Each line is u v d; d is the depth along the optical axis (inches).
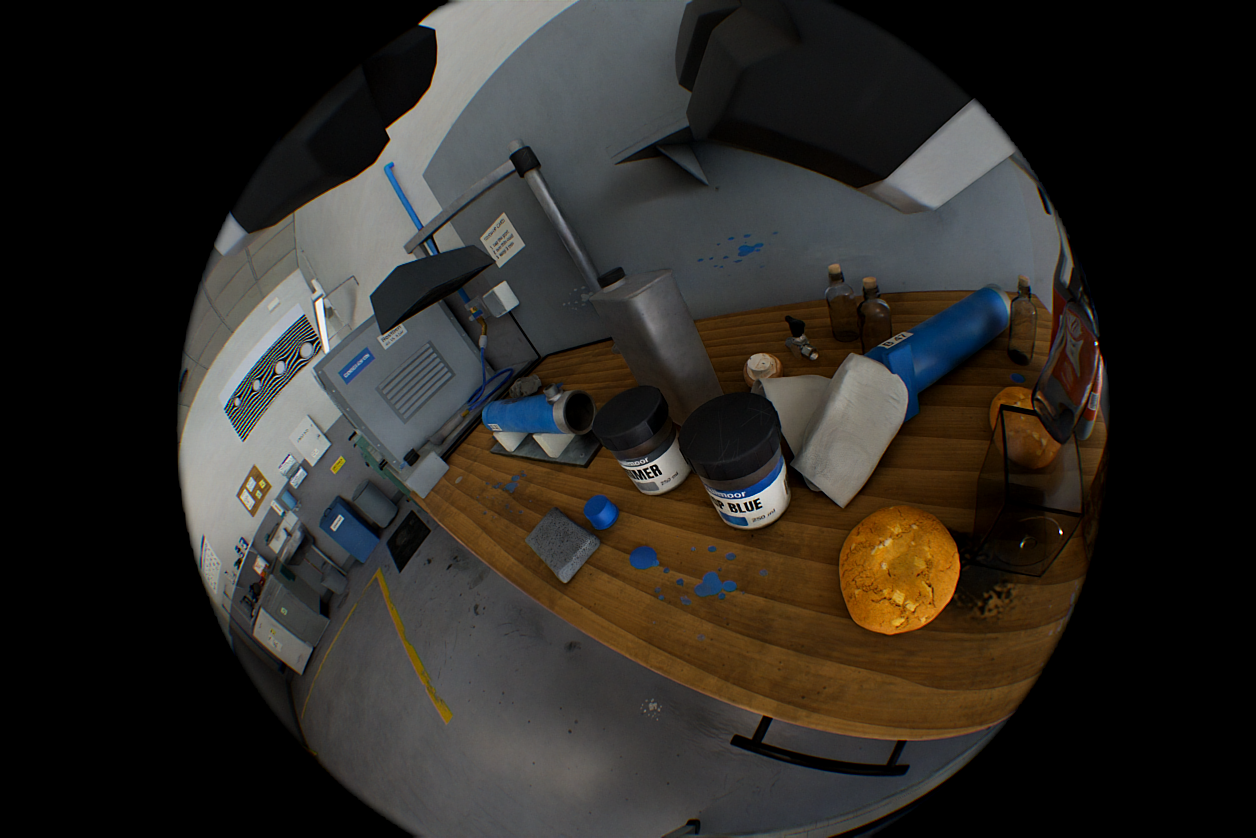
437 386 39.42
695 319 25.75
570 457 17.93
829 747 20.26
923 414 9.54
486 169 22.32
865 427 8.86
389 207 31.68
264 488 75.64
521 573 13.19
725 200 17.61
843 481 9.03
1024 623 2.91
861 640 5.94
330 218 40.92
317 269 66.99
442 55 11.91
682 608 9.11
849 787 14.40
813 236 16.58
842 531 8.45
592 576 11.54
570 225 21.87
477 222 27.75
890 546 6.61
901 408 8.76
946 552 5.55
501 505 18.12
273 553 74.85
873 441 8.70
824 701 5.26
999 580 4.40
